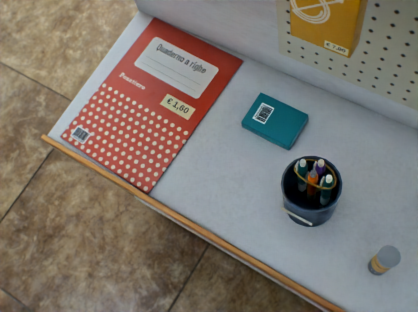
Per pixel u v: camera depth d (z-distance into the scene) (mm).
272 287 1303
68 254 1440
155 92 859
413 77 638
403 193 723
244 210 757
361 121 776
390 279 683
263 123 784
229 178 781
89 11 1767
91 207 1482
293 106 807
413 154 742
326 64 730
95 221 1463
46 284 1419
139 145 827
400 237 701
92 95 881
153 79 870
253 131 794
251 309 1292
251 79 839
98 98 876
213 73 852
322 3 474
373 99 745
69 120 875
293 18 524
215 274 1342
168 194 789
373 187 734
